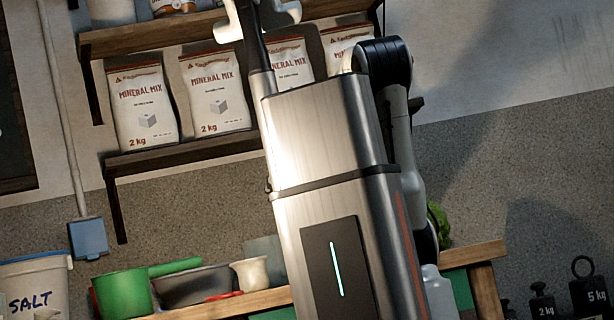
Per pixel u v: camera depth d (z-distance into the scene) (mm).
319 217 2444
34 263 3248
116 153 3587
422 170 3712
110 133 3591
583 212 3768
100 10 3443
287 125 2489
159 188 3593
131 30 3382
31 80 3577
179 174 3606
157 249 3571
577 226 3760
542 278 3725
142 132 3436
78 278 3529
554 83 3804
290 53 3547
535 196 3752
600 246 3763
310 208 2452
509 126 3767
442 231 3216
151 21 3393
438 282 2623
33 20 3599
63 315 3299
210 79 3493
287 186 2491
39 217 3534
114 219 3557
